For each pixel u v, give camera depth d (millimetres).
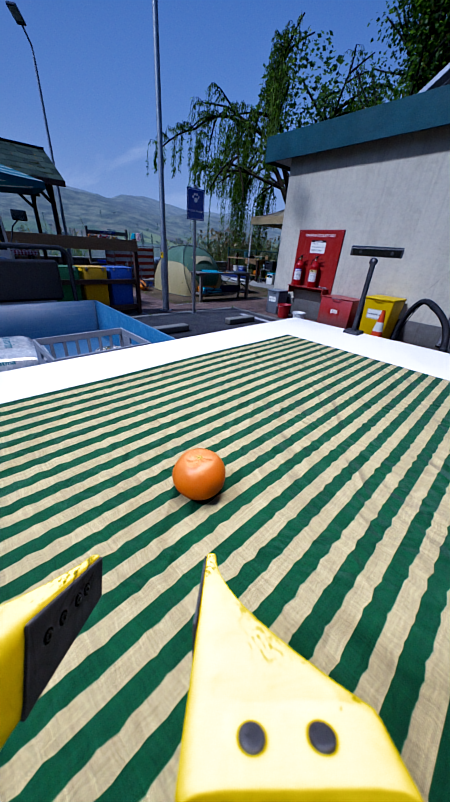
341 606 243
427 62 7254
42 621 80
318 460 414
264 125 8778
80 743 168
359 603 246
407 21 7887
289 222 5265
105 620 224
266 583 256
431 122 3341
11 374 608
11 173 3992
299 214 5074
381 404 587
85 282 4228
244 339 955
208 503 332
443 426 522
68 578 98
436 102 3265
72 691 187
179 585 250
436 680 204
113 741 170
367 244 4367
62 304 1817
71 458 386
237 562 272
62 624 89
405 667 209
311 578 262
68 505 318
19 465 368
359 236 4423
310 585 257
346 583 260
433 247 3773
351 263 4622
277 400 574
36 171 6186
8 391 541
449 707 192
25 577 248
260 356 808
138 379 622
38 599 85
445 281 3773
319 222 4840
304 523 316
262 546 288
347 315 4479
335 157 4381
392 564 279
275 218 8287
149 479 360
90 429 447
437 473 404
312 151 4449
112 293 4626
